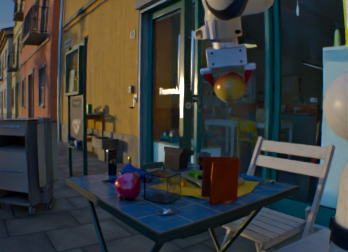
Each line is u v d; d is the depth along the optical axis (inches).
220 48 27.33
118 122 207.63
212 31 26.60
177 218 26.99
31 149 97.40
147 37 172.54
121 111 203.25
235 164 31.90
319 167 50.33
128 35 192.19
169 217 27.22
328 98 14.79
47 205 103.37
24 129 94.19
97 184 38.49
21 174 95.78
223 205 30.75
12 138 108.77
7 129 95.41
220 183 31.14
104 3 224.07
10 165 96.31
